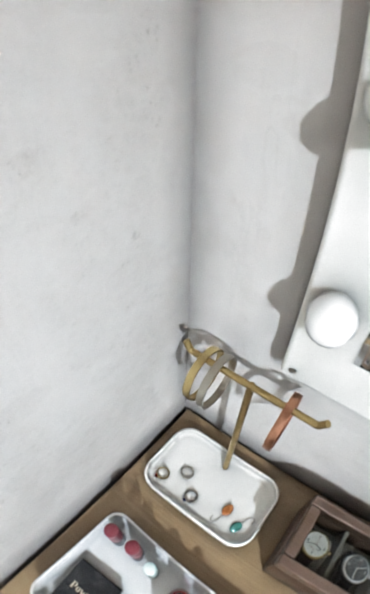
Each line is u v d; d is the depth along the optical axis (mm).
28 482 305
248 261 324
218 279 365
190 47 231
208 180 305
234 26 208
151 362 408
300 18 177
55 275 234
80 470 382
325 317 218
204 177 306
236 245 324
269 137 243
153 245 312
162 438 520
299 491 444
